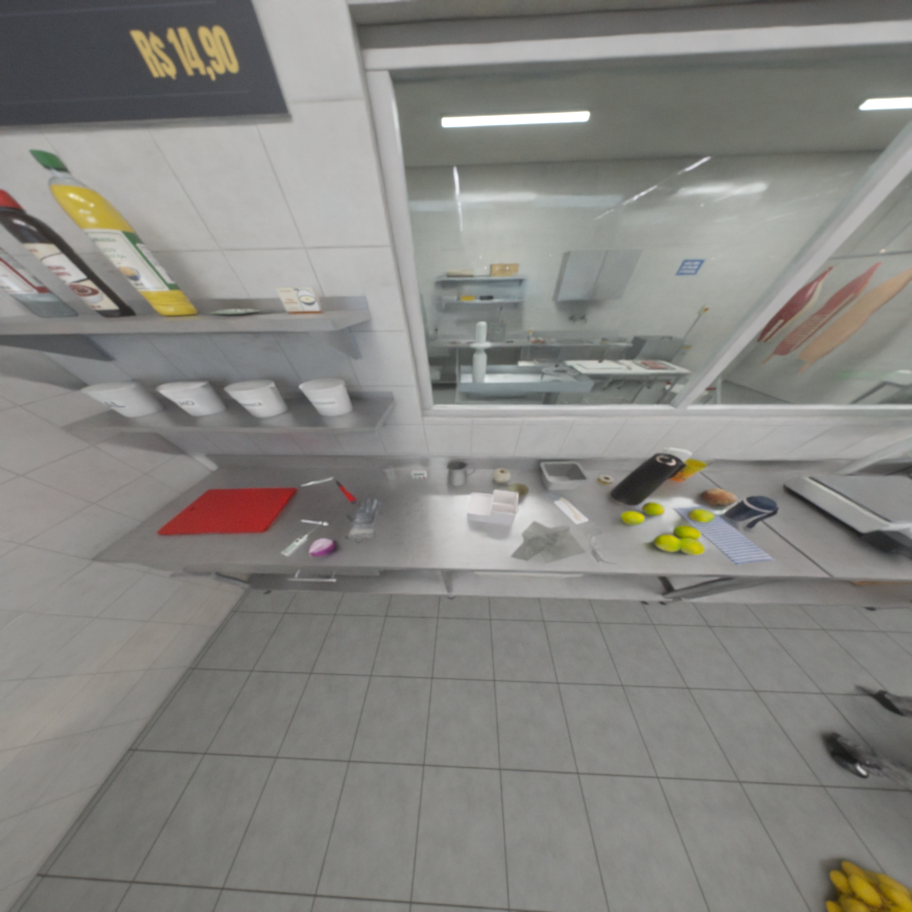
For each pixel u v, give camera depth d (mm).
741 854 776
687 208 2846
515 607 1386
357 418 739
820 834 802
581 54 371
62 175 464
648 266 3284
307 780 906
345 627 1316
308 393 683
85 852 795
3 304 651
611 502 981
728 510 908
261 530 876
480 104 1772
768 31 353
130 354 757
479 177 2701
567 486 1010
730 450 1036
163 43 353
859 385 3016
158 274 498
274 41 354
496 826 823
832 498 893
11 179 470
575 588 1298
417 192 2804
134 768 935
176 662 1132
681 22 350
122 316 562
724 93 1710
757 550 791
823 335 2969
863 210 492
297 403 845
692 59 377
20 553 730
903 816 827
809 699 1062
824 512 922
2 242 547
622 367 2555
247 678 1149
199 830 825
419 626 1315
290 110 400
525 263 3295
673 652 1205
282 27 346
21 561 732
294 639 1274
